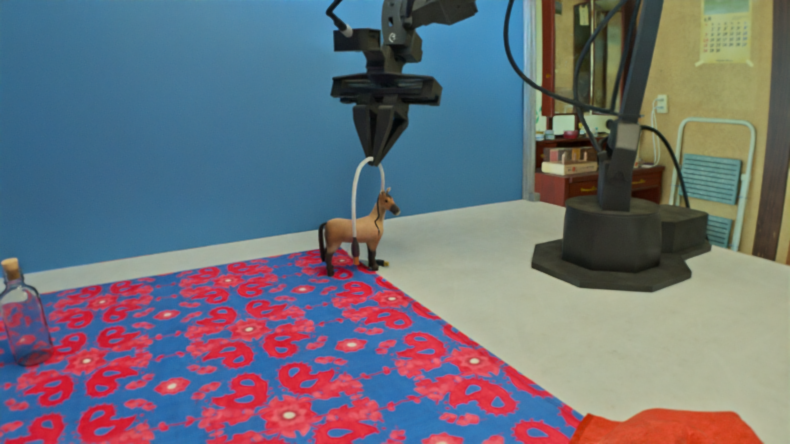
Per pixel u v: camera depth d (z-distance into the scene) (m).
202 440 0.311
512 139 1.013
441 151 0.943
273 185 0.814
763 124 1.951
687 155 2.304
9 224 0.642
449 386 0.370
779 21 1.775
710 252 0.651
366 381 0.382
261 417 0.337
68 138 0.658
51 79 0.629
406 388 0.370
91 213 0.695
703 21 2.117
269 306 0.535
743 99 2.018
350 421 0.332
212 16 0.711
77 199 0.682
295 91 0.795
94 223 0.700
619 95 2.454
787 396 0.312
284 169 0.817
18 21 0.589
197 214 0.769
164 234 0.752
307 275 0.631
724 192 2.134
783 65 1.804
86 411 0.337
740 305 0.474
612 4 2.363
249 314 0.515
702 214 0.652
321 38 0.794
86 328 0.482
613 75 2.454
